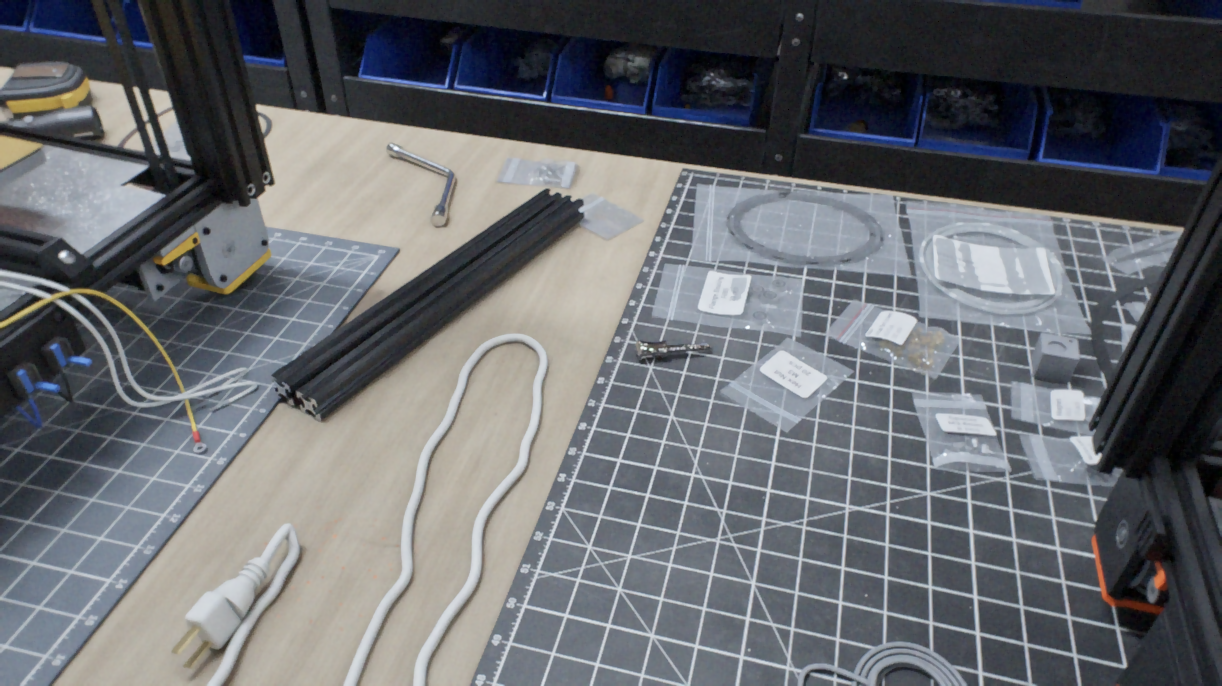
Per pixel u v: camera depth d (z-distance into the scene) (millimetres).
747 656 515
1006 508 601
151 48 1618
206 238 708
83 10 1757
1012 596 549
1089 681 507
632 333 736
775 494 607
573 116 1443
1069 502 606
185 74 652
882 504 602
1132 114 1456
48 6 1682
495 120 1482
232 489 608
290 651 517
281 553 569
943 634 528
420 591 548
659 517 590
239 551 570
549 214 841
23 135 763
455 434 650
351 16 1763
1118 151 1489
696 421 659
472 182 925
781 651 517
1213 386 467
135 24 1663
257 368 697
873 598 546
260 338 725
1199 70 1185
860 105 1641
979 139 1543
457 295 743
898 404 676
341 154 966
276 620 532
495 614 537
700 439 645
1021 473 625
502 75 1704
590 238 849
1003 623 534
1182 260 450
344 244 829
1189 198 1286
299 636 525
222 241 726
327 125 1016
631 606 539
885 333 720
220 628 511
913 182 1369
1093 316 759
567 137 1468
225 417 656
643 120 1417
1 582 548
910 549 574
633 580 553
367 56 1545
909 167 1356
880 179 1379
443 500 603
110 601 538
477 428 655
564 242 843
